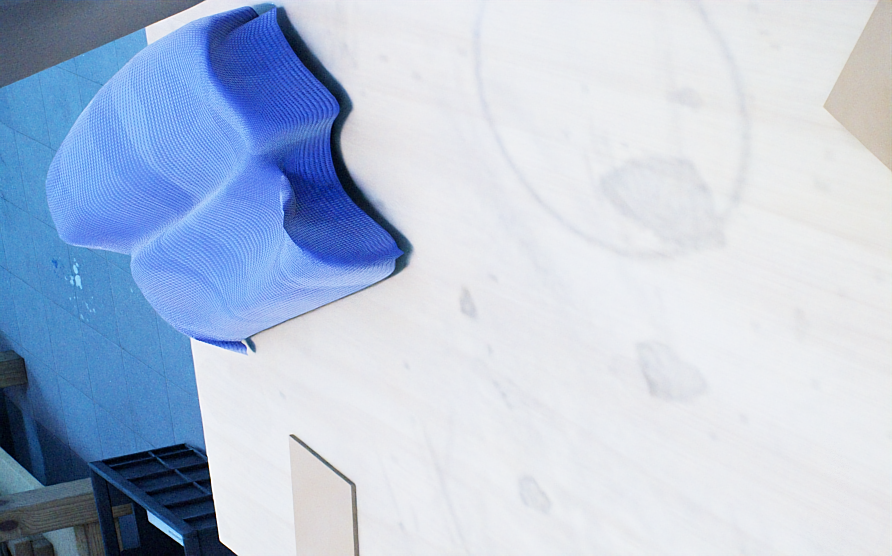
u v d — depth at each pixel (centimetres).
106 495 348.2
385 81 42.6
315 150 45.0
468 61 39.3
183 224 47.4
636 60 34.4
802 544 34.1
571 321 38.7
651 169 34.9
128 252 51.6
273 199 45.0
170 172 47.8
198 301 50.4
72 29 11.9
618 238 36.5
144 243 50.2
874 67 29.1
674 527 37.5
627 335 37.1
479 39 38.7
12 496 360.1
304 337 50.0
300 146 44.8
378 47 42.4
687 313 35.2
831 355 32.0
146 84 46.7
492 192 39.9
